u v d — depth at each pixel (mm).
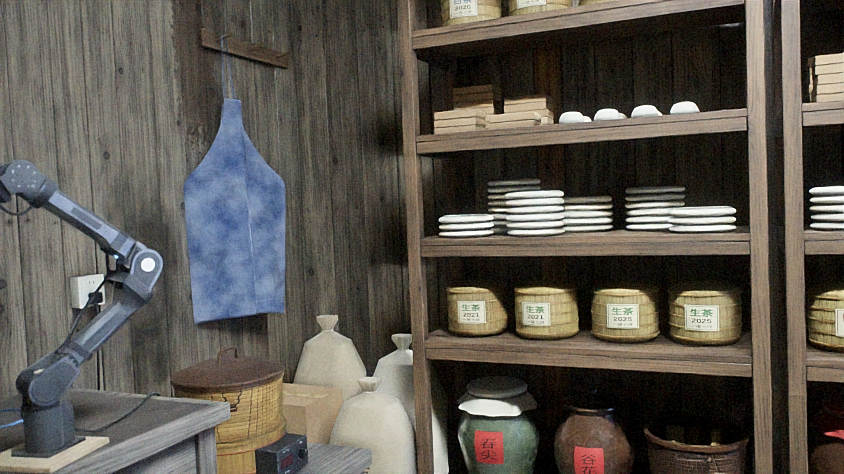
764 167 1882
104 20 2082
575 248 2104
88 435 1413
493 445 2325
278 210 2556
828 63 1862
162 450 1469
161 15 2292
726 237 1935
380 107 2833
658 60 2399
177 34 2355
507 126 2231
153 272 1402
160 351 2258
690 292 2074
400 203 2822
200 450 1566
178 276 2338
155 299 2243
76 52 1991
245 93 2680
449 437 2771
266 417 2027
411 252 2316
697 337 2069
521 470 2360
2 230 1778
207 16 2492
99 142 2057
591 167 2511
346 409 2355
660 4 1968
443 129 2320
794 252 1866
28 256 1843
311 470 2076
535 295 2243
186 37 2393
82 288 1952
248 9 2707
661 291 2439
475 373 2736
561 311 2236
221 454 1955
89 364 2010
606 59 2468
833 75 1856
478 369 2730
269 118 2817
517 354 2197
